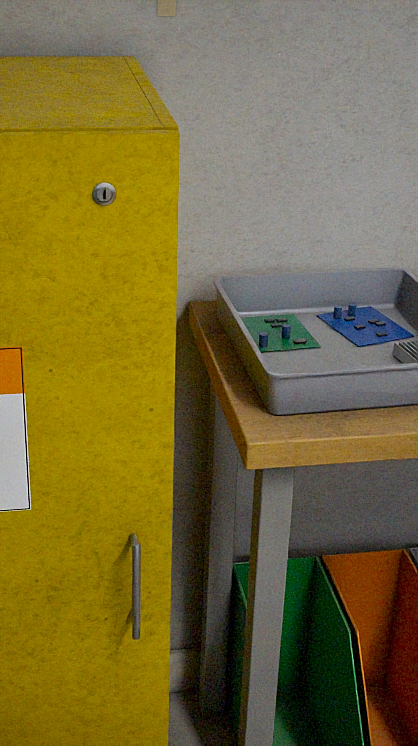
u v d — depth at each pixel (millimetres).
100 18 1347
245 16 1378
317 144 1473
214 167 1462
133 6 1348
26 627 1237
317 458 1199
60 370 1098
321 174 1494
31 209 1017
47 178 1006
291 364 1350
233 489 1610
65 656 1267
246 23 1382
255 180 1481
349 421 1226
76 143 996
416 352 1351
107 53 1368
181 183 1464
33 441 1129
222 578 1682
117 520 1193
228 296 1472
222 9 1369
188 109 1420
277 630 1355
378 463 1734
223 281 1462
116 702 1314
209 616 1712
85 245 1043
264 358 1363
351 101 1454
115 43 1364
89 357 1097
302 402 1226
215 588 1688
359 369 1215
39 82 1192
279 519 1277
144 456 1162
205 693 1785
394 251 1568
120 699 1313
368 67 1437
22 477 1146
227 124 1438
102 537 1200
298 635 1806
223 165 1463
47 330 1076
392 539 1810
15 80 1198
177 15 1362
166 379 1125
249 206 1496
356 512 1770
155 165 1019
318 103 1447
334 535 1783
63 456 1144
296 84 1430
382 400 1249
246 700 1409
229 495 1613
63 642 1257
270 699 1407
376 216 1538
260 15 1381
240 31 1386
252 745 1440
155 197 1034
